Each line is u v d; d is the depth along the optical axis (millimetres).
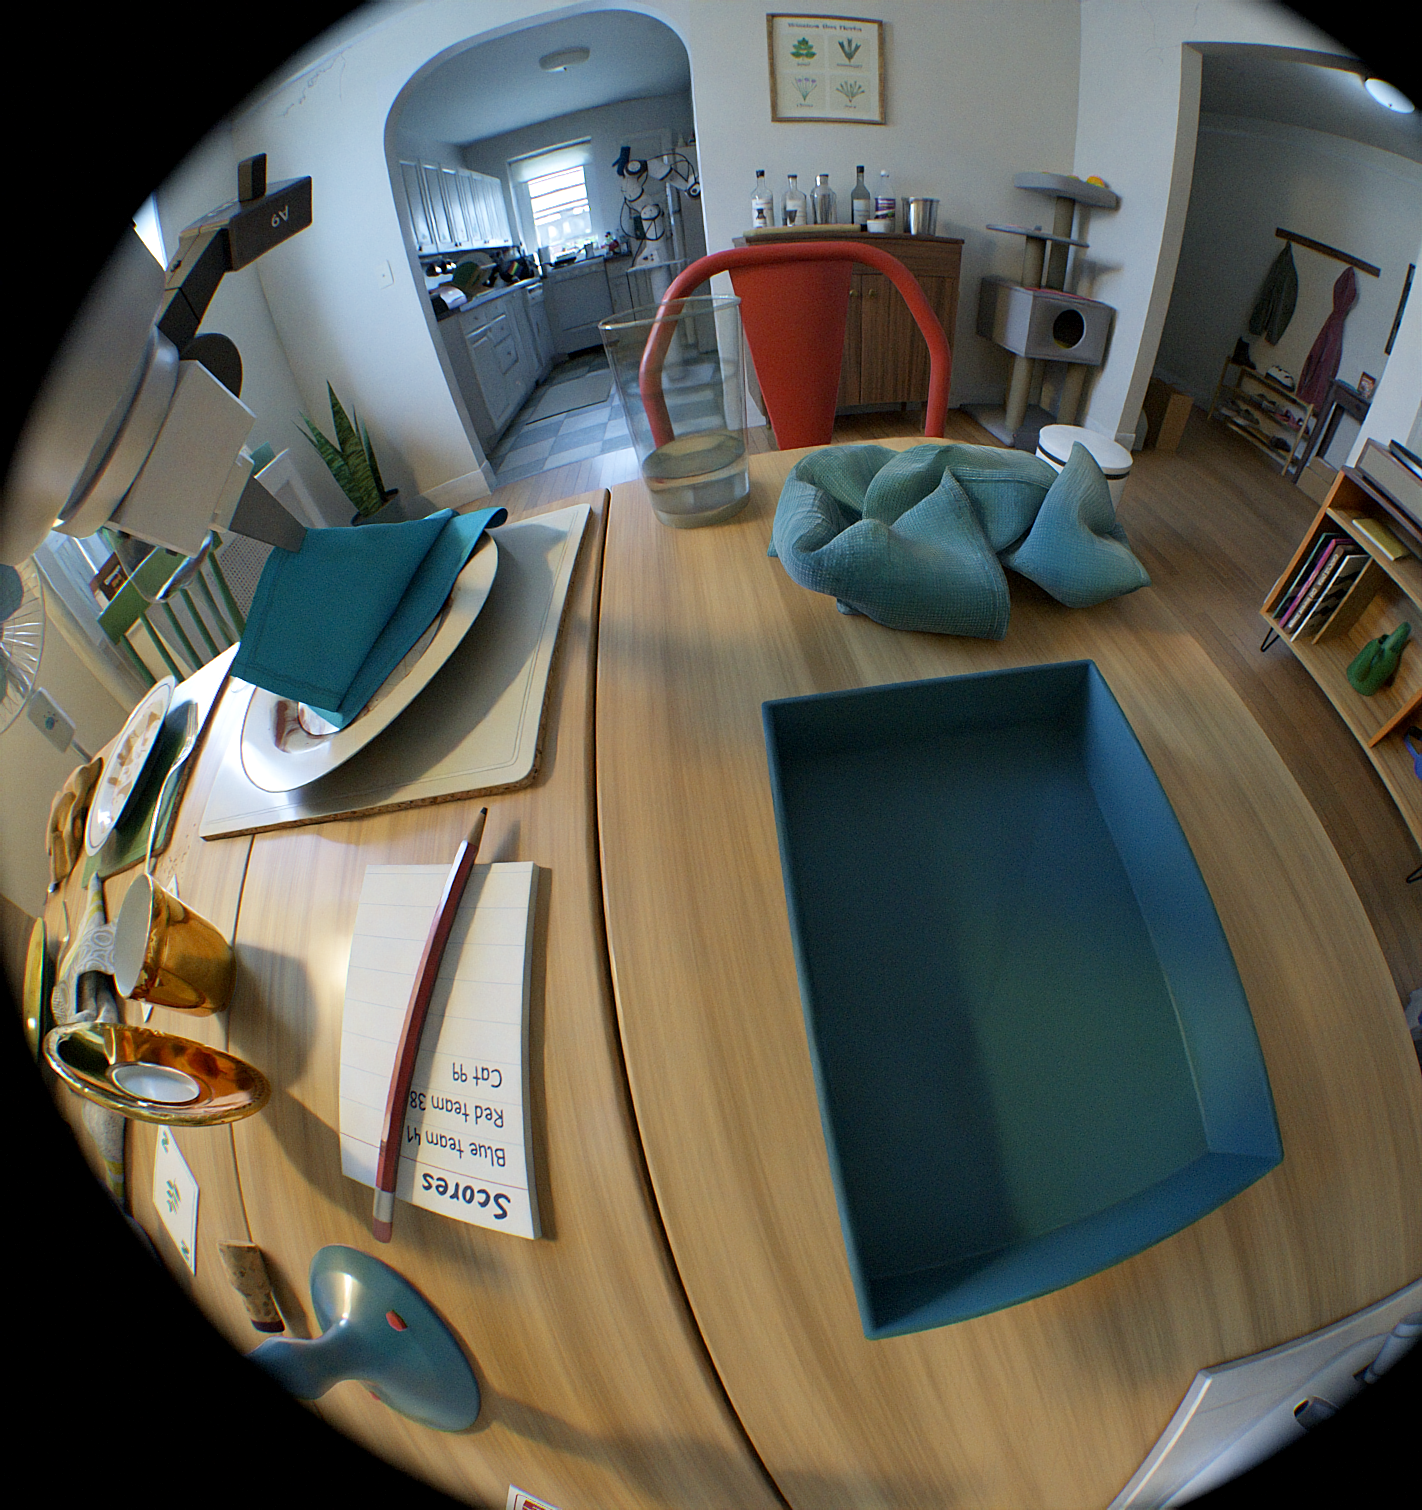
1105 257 1403
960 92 923
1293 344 1803
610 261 3013
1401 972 627
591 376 3056
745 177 1192
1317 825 159
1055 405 2185
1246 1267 62
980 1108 115
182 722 207
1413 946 652
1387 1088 84
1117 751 156
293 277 715
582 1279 80
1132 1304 67
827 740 177
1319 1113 90
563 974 141
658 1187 103
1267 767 178
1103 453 1054
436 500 1852
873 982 139
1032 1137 108
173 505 60
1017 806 171
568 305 3180
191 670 632
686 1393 56
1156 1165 95
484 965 136
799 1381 62
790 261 434
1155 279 1250
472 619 204
